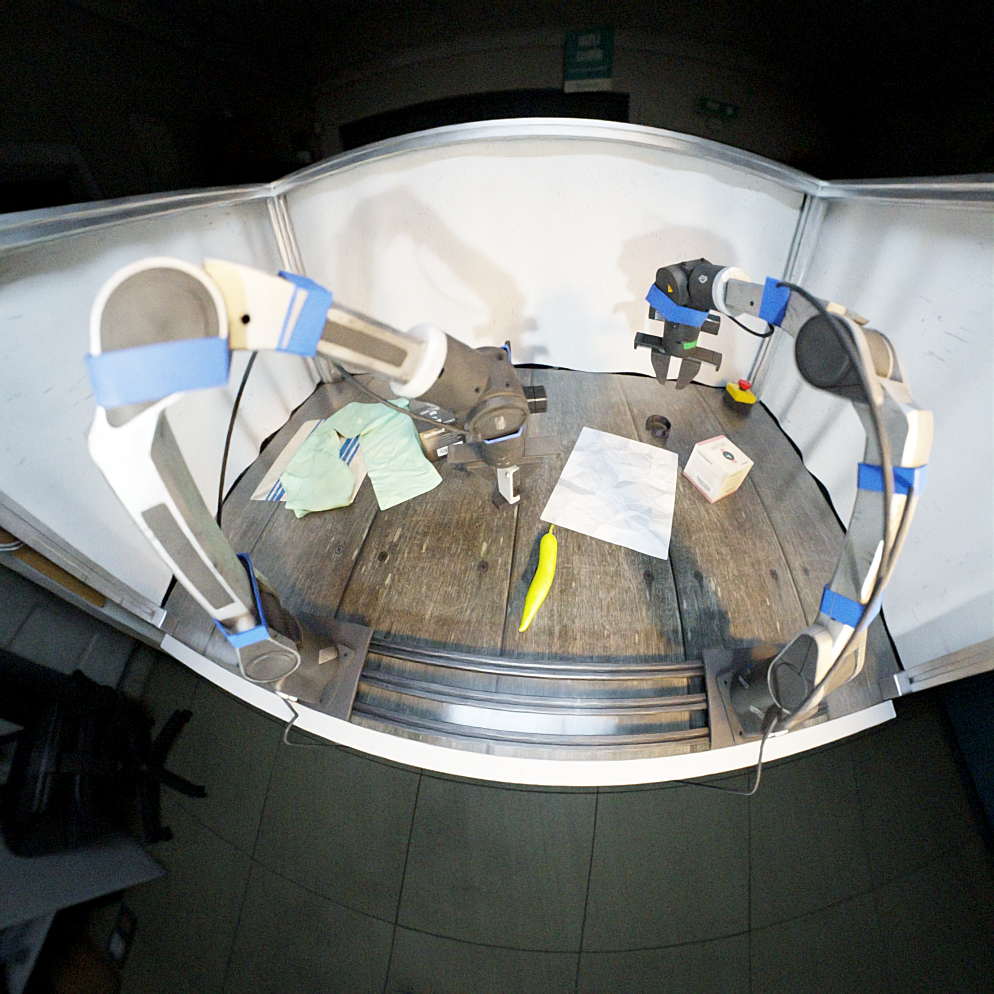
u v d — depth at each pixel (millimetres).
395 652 363
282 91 831
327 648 325
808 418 573
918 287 197
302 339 136
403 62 926
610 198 494
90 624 662
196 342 86
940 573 213
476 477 588
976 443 159
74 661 550
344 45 672
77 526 243
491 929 438
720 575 425
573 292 701
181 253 331
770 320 192
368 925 418
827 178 984
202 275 73
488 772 284
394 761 842
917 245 172
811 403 552
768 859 444
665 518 504
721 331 690
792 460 593
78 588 274
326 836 623
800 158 970
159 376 81
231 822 573
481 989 293
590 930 415
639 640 376
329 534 515
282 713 316
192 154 624
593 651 373
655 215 511
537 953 374
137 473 101
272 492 595
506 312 776
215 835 519
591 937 397
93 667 631
